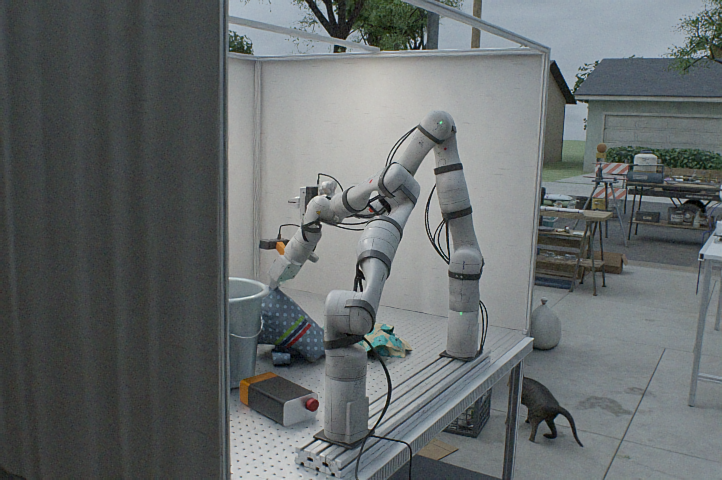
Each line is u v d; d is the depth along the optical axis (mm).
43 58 1158
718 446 3388
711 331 5397
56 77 1147
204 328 1037
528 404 3425
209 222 1003
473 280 2023
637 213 10068
